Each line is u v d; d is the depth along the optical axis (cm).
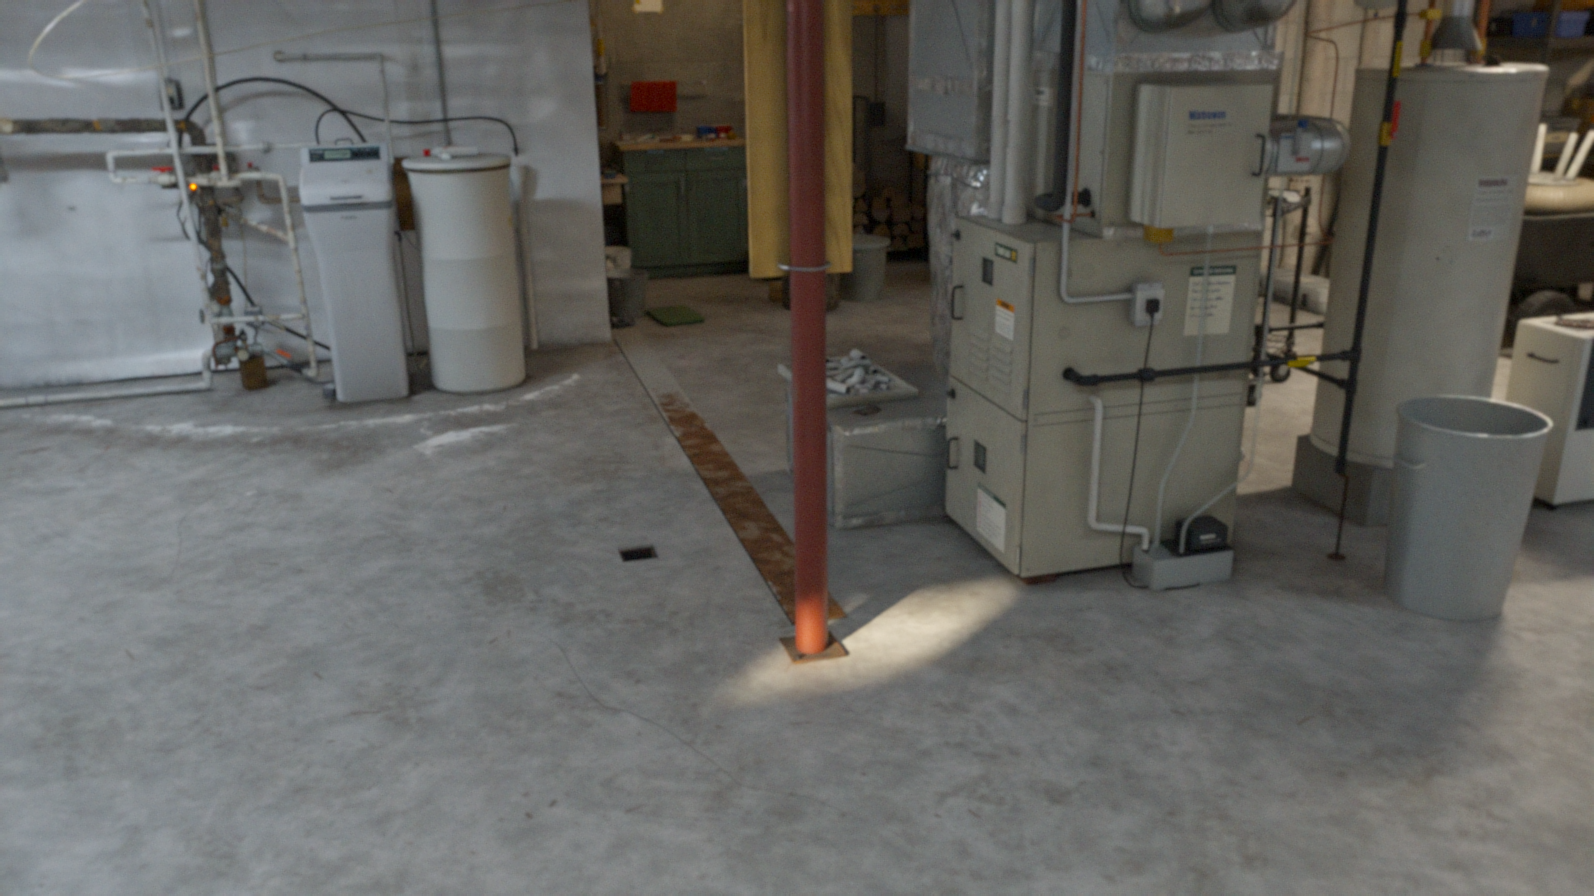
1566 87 821.5
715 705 316.8
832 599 372.8
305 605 374.6
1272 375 584.9
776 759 293.3
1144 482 379.1
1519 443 335.1
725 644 347.8
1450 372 402.6
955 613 364.1
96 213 595.8
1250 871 252.8
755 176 305.0
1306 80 757.6
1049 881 250.7
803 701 318.1
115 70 580.7
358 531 428.9
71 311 606.6
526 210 650.8
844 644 346.9
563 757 295.2
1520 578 381.7
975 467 396.3
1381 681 324.0
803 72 291.5
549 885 251.5
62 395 579.0
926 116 437.9
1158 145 330.7
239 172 607.8
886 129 896.2
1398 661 333.8
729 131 832.4
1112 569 391.6
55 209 590.4
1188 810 272.5
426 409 564.2
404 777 288.2
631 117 846.1
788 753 295.6
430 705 318.6
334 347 564.3
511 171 635.7
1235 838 263.0
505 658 341.7
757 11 293.1
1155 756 292.5
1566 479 424.8
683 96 851.3
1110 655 339.0
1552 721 304.7
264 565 402.8
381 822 272.1
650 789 282.5
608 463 491.9
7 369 604.4
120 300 610.3
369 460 498.9
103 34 575.1
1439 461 343.0
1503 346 645.8
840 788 281.9
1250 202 338.5
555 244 659.3
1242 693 319.1
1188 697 317.6
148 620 366.4
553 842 264.6
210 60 588.6
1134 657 337.7
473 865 257.7
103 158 589.7
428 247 567.3
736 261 860.9
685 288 812.9
